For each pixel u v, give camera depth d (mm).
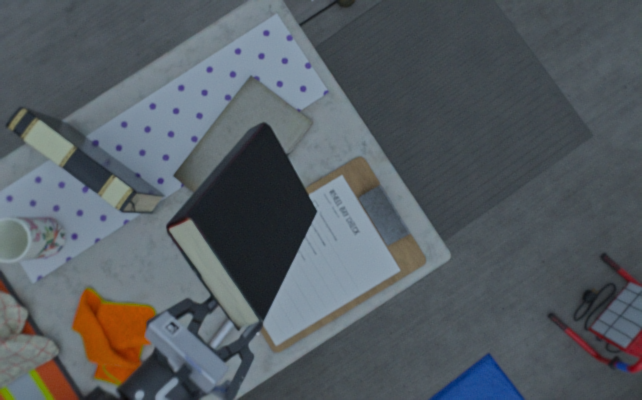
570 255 1701
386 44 1721
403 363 1692
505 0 1731
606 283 1698
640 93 1718
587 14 1728
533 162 1705
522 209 1707
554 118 1710
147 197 895
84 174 824
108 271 969
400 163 1709
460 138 1710
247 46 980
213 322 965
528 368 1690
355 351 1694
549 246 1703
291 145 962
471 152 1709
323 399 1690
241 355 638
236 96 963
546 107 1712
